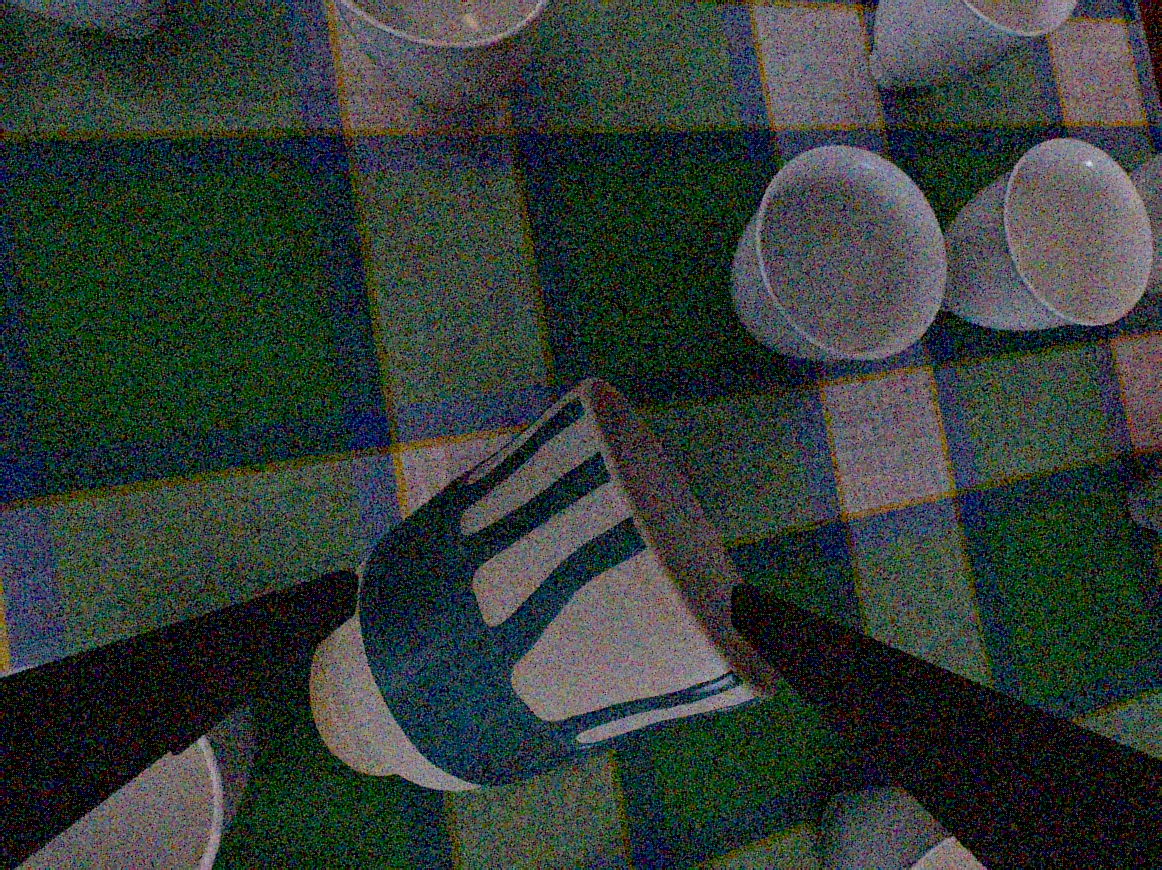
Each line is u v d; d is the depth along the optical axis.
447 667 0.081
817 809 0.178
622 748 0.164
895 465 0.196
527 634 0.076
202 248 0.148
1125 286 0.166
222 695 0.055
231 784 0.103
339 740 0.104
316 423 0.151
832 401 0.192
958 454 0.203
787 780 0.176
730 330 0.184
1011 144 0.222
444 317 0.162
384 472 0.154
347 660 0.094
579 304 0.172
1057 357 0.219
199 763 0.129
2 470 0.133
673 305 0.180
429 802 0.150
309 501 0.149
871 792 0.160
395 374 0.157
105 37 0.146
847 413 0.193
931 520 0.198
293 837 0.142
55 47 0.143
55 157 0.141
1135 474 0.224
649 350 0.177
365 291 0.157
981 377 0.209
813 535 0.186
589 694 0.076
